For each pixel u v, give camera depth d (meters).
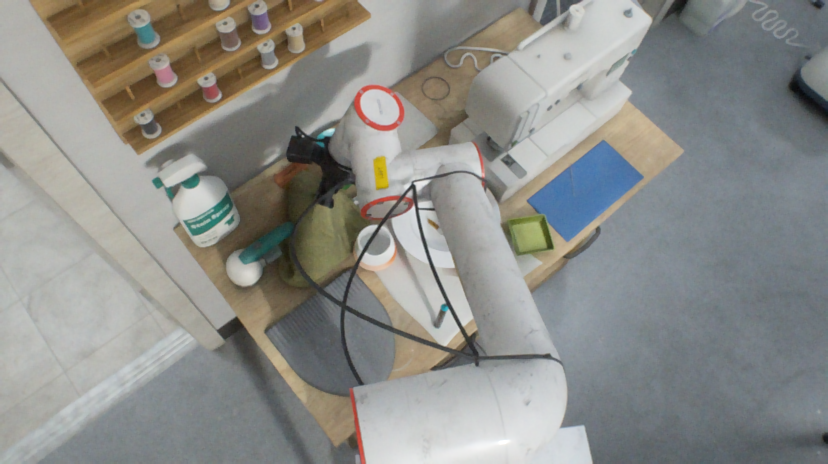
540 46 1.158
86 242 1.384
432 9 1.333
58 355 1.904
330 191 0.848
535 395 0.610
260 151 1.294
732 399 1.980
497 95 1.112
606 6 1.212
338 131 0.954
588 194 1.364
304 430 1.860
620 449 1.894
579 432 1.179
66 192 0.971
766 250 2.216
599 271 2.140
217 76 1.007
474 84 1.134
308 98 1.267
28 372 1.876
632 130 1.447
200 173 1.206
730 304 2.119
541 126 1.329
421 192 0.888
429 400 0.598
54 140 0.893
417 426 0.583
